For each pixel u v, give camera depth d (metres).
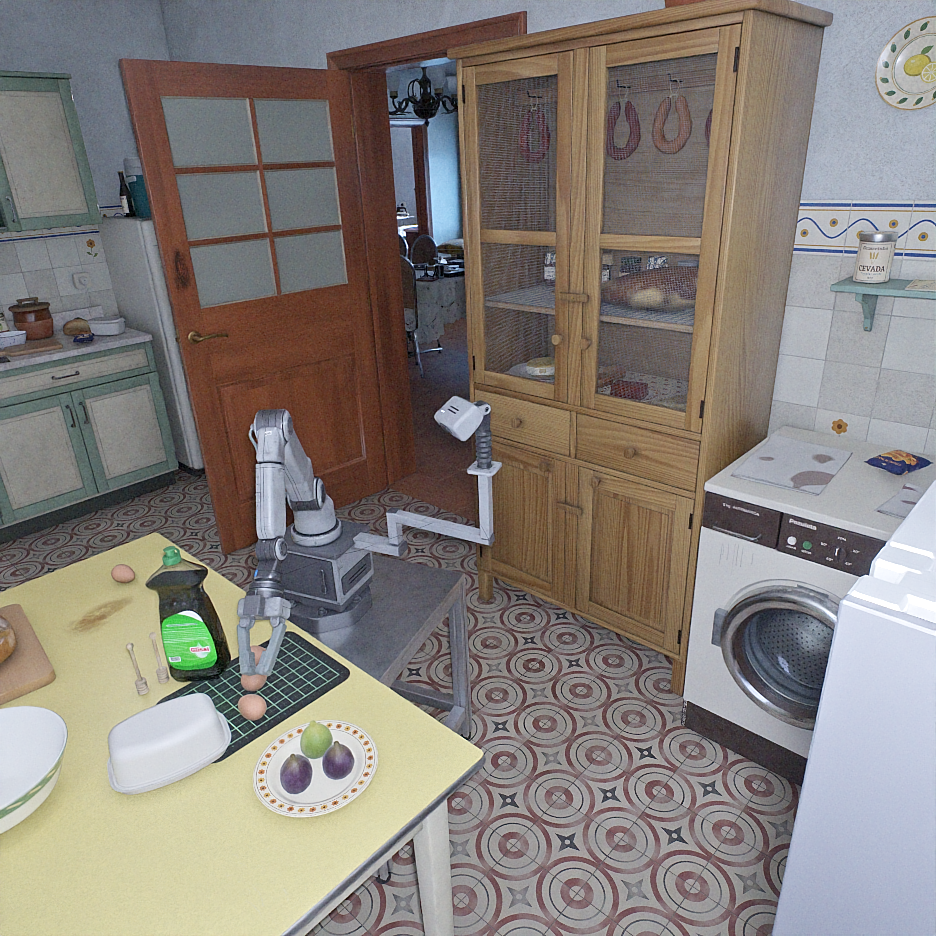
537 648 2.581
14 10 3.433
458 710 2.112
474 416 1.374
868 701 0.218
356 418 3.625
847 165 1.916
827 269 2.029
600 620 2.453
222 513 3.223
